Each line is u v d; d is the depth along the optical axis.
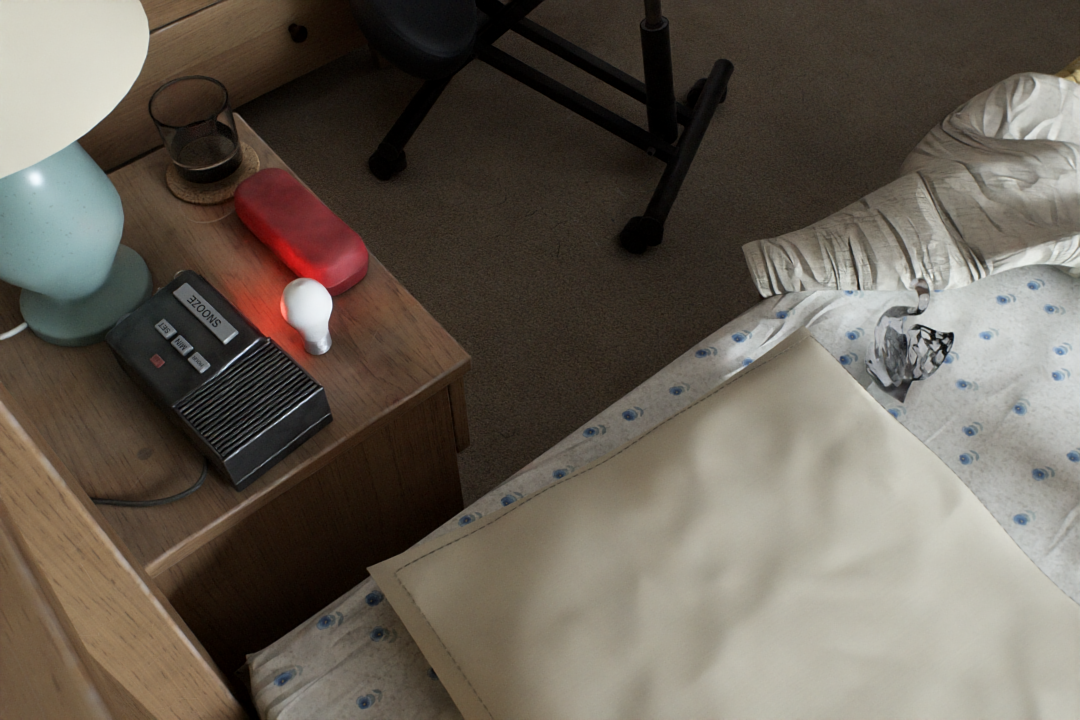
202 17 1.766
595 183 1.954
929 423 0.921
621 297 1.789
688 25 2.236
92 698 0.267
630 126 1.850
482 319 1.763
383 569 0.770
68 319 0.951
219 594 0.943
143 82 1.772
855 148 2.002
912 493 0.751
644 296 1.789
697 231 1.878
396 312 0.979
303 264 0.962
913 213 0.985
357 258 0.971
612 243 1.863
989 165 0.998
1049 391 0.940
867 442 0.777
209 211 1.061
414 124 1.920
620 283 1.807
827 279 0.980
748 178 1.957
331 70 2.161
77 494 0.541
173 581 0.880
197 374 0.869
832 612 0.684
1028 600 0.702
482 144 2.022
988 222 0.970
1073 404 0.931
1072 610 0.706
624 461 0.789
